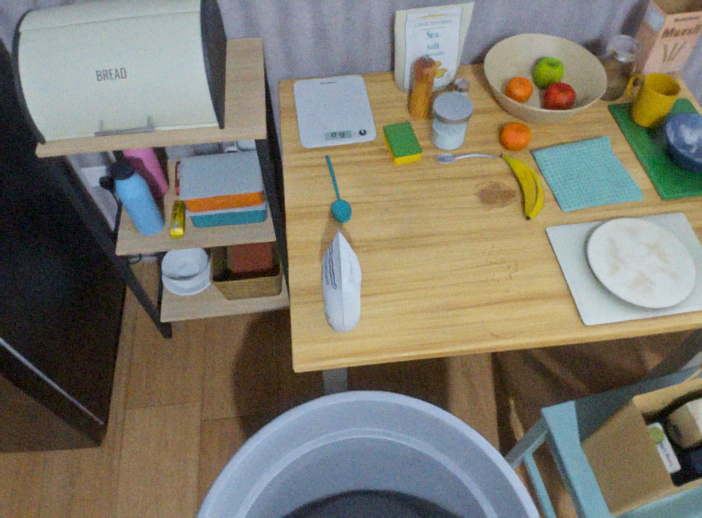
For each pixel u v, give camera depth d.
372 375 1.695
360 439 1.059
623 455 0.978
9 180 1.181
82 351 1.471
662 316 0.969
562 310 0.979
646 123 1.218
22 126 1.254
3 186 1.154
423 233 1.075
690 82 1.538
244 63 1.198
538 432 1.240
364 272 1.025
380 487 1.418
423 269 1.028
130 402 1.652
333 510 1.472
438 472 1.073
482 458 0.905
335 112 1.245
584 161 1.174
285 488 1.139
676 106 1.270
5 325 1.114
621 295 0.969
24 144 1.259
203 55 0.985
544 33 1.340
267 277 1.581
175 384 1.683
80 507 1.481
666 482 0.855
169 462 1.554
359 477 1.343
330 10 1.232
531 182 1.102
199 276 1.705
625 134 1.217
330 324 0.950
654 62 1.263
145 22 0.991
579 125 1.241
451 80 1.294
